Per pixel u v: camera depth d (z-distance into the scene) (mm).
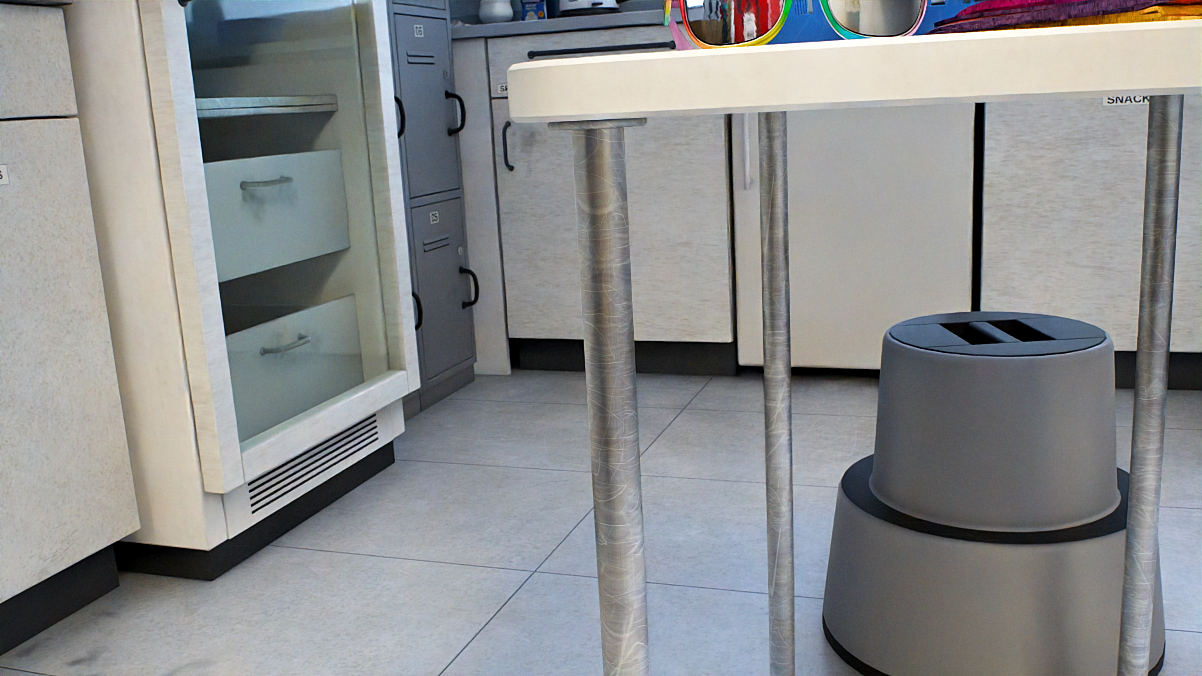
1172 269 970
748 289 2649
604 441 606
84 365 1539
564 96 533
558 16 2808
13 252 1419
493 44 2709
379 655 1438
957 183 2439
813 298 2602
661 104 517
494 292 2859
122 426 1611
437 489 2059
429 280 2595
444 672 1386
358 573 1700
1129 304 2371
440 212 2640
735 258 2646
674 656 1396
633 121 563
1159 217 959
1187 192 2285
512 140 2750
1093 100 2304
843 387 2608
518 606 1559
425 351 2584
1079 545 1192
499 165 2776
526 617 1525
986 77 469
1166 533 1679
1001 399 1211
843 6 567
